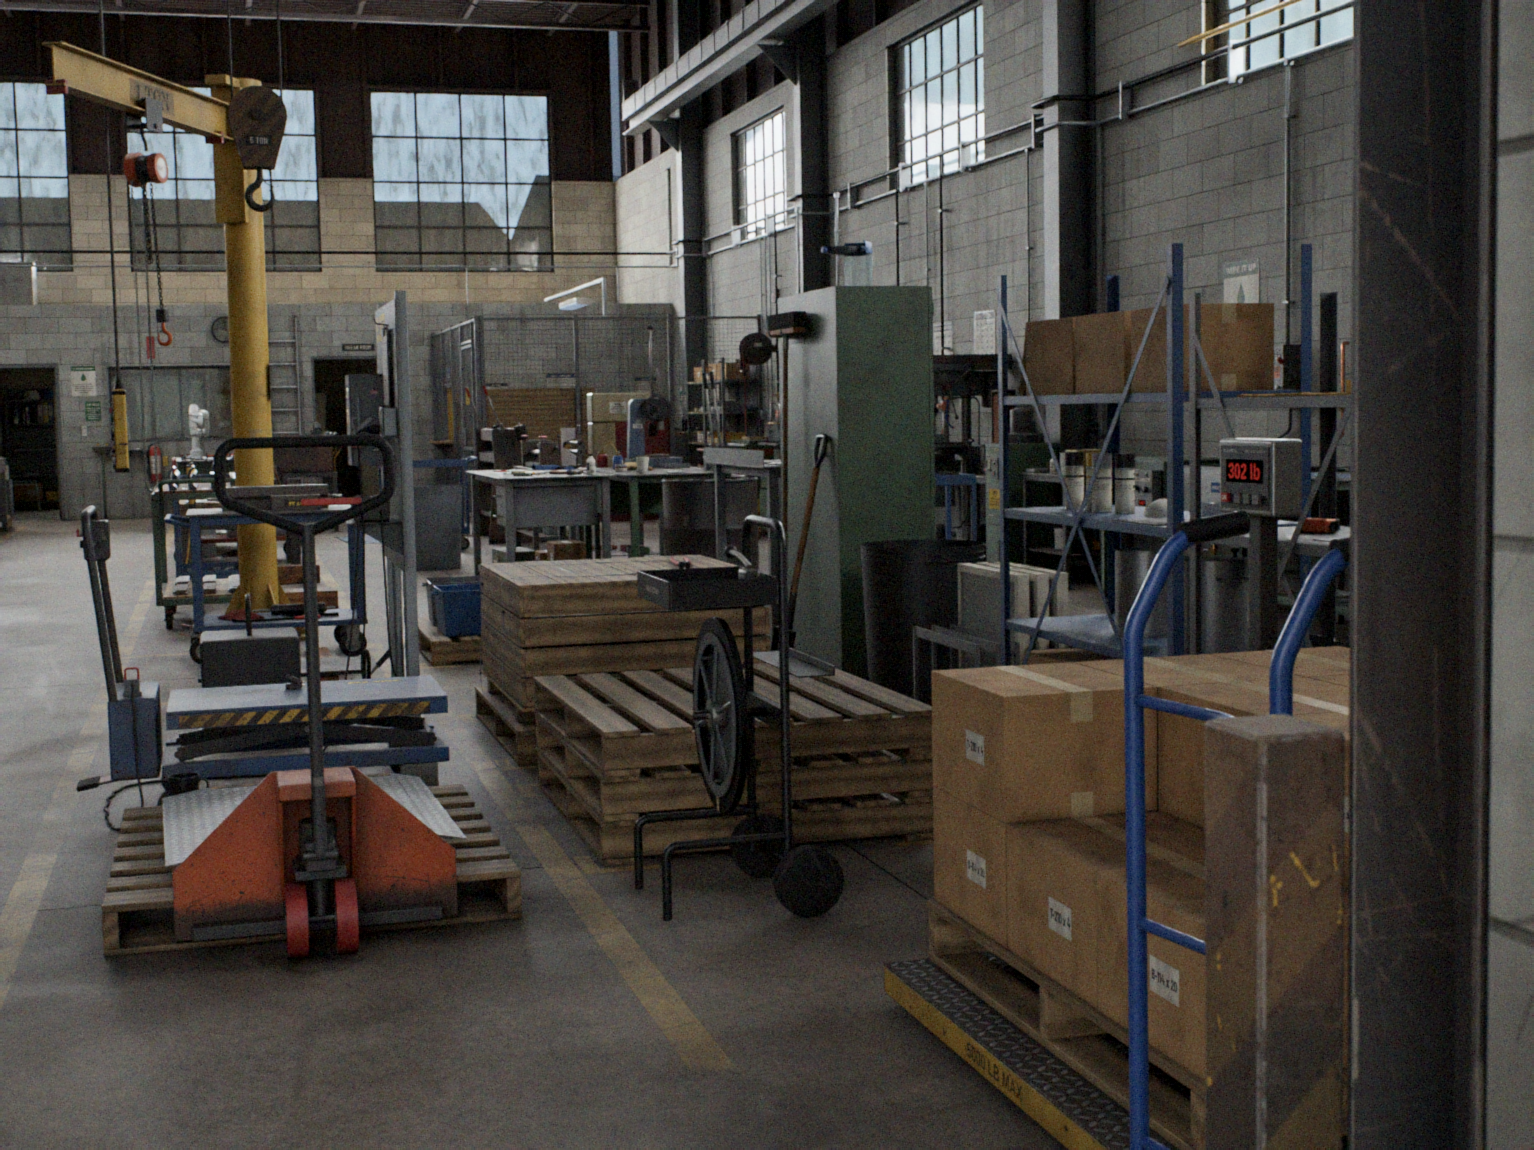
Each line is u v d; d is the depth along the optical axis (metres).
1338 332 11.044
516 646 7.168
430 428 26.215
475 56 29.872
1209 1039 1.195
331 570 16.115
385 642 10.940
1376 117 1.104
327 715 6.288
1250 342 5.713
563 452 16.222
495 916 4.901
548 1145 3.392
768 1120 3.491
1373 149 1.105
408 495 7.038
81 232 28.330
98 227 28.390
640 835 5.137
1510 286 0.980
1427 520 1.133
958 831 3.974
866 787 5.668
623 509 13.743
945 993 3.897
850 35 19.552
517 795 6.494
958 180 16.534
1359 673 1.128
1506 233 0.981
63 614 12.884
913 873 5.308
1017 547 13.996
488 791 6.572
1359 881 1.138
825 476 8.746
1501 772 1.003
